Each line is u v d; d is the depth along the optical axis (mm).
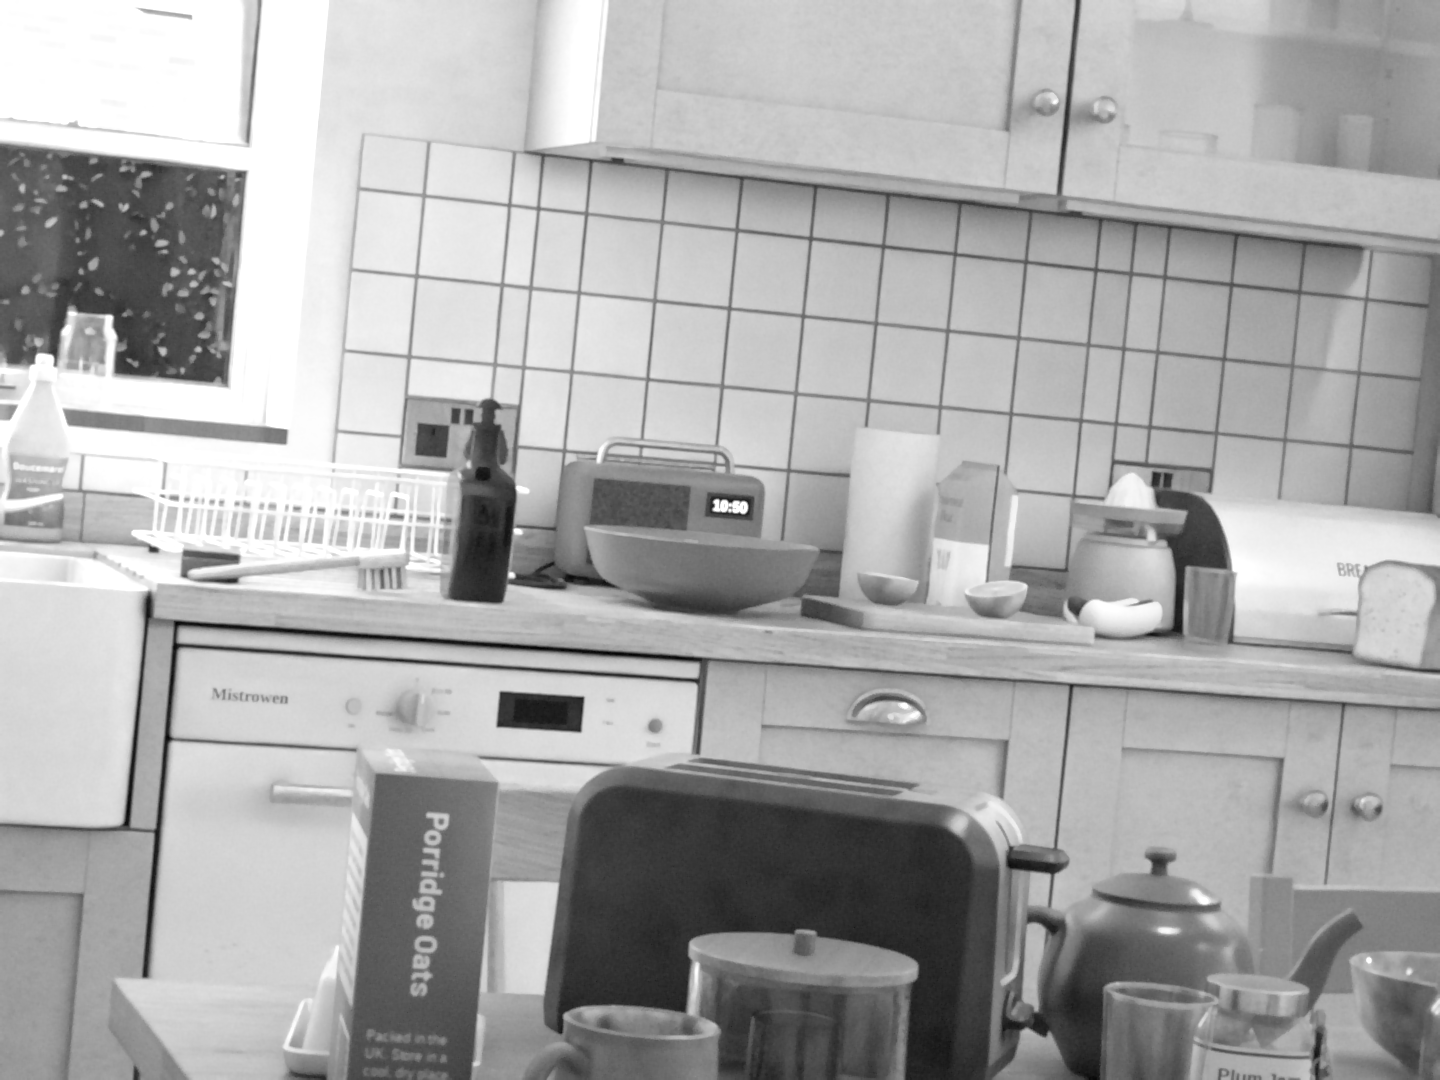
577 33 4338
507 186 4533
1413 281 4937
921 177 4361
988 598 4212
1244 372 4868
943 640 4096
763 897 2139
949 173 4371
